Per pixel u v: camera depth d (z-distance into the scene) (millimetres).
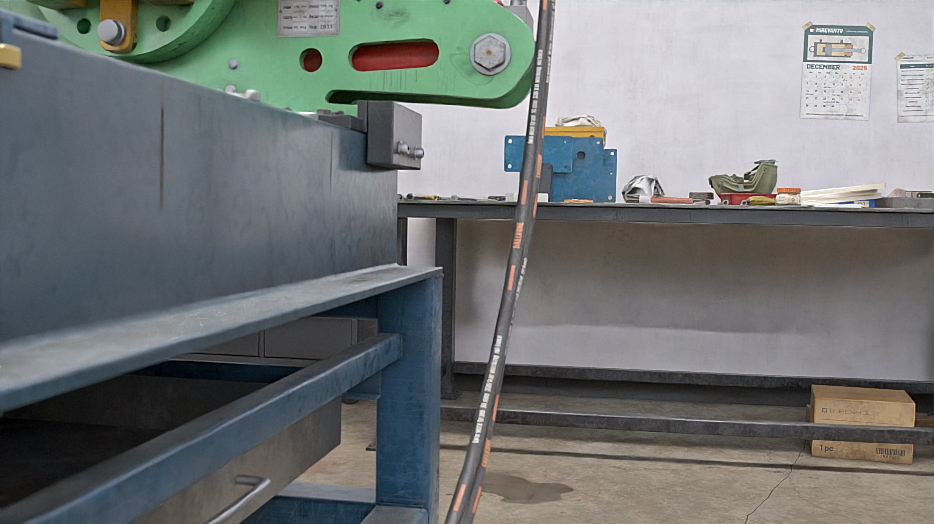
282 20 1551
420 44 1566
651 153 4197
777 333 4133
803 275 4101
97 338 688
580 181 3487
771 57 4083
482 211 3147
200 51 1581
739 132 4123
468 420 3245
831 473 3046
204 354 4096
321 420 1347
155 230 820
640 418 3138
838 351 4088
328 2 1535
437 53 1550
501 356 1274
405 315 1589
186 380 1487
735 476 3005
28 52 635
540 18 1490
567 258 4287
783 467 3118
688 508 2669
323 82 1544
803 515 2610
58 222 677
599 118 4232
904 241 4016
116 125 751
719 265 4165
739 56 4108
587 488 2856
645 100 4191
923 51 3965
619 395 4269
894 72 3991
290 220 1150
